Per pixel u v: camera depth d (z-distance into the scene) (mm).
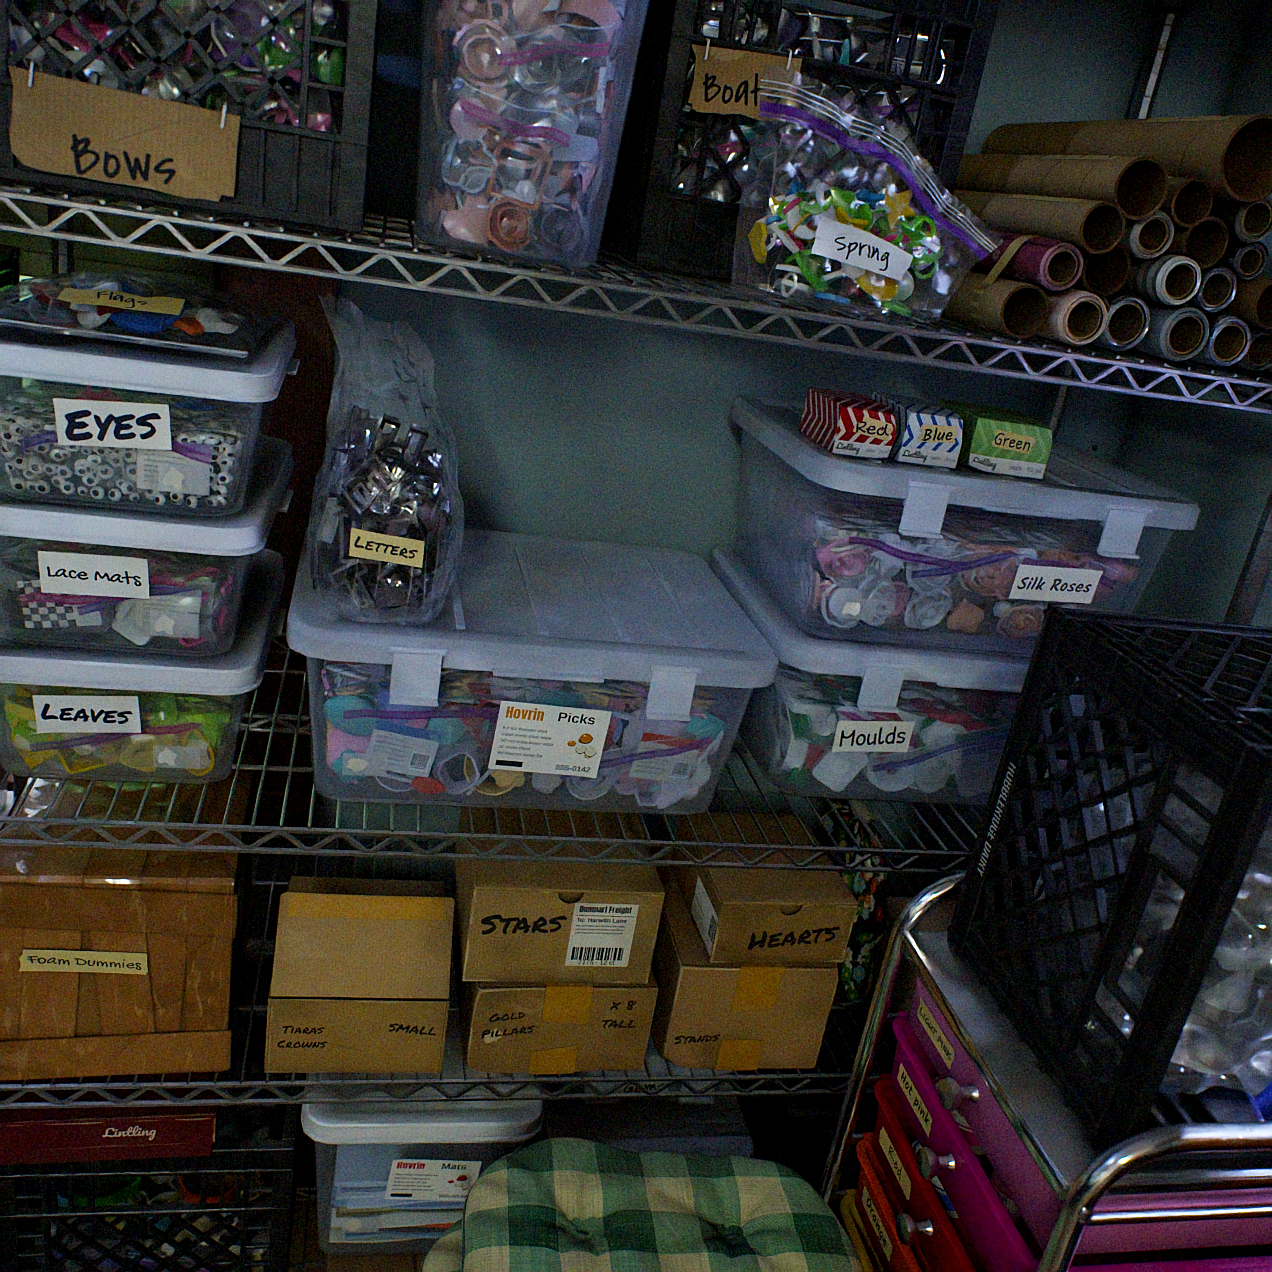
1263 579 1154
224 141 833
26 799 1137
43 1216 1199
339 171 858
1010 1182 911
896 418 1146
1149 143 1066
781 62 1019
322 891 1290
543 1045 1208
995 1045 942
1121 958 841
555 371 1420
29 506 949
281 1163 1230
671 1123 1417
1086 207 980
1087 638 906
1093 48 1395
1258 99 1400
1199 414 1458
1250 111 1412
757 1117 1491
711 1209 1040
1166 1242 883
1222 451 1414
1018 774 981
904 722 1227
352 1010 1150
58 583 979
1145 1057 806
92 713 1025
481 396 1415
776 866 1171
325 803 1584
